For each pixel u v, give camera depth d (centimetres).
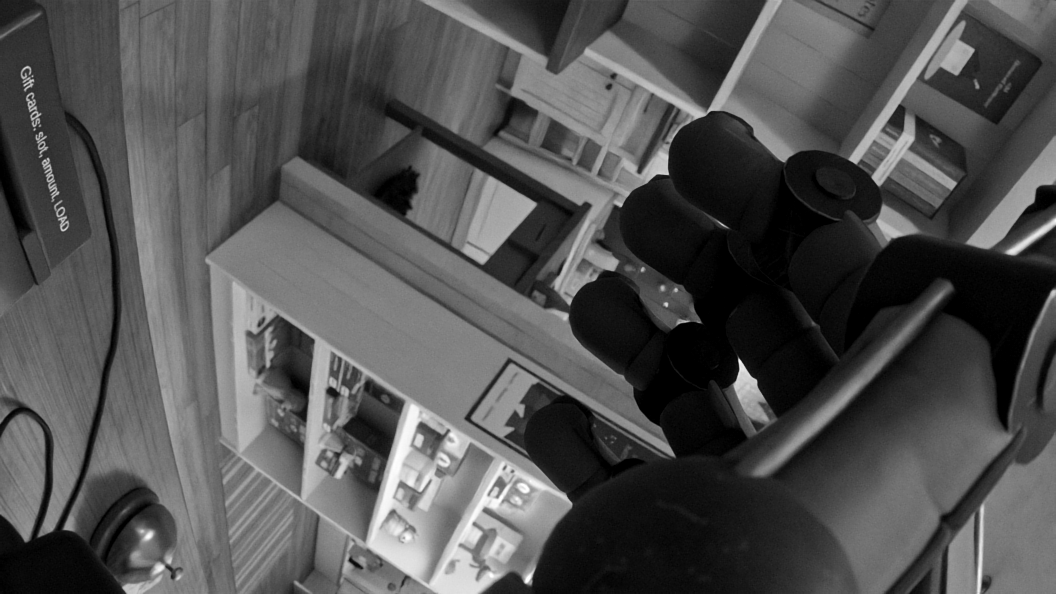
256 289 218.6
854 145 137.8
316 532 578.9
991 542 222.1
